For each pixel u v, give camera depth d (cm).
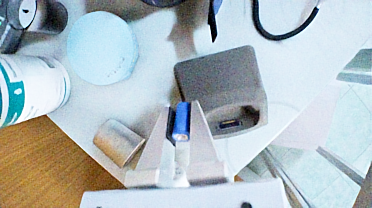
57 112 29.3
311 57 25.3
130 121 28.7
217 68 22.9
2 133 31.1
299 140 89.2
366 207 27.6
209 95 20.7
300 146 101.0
